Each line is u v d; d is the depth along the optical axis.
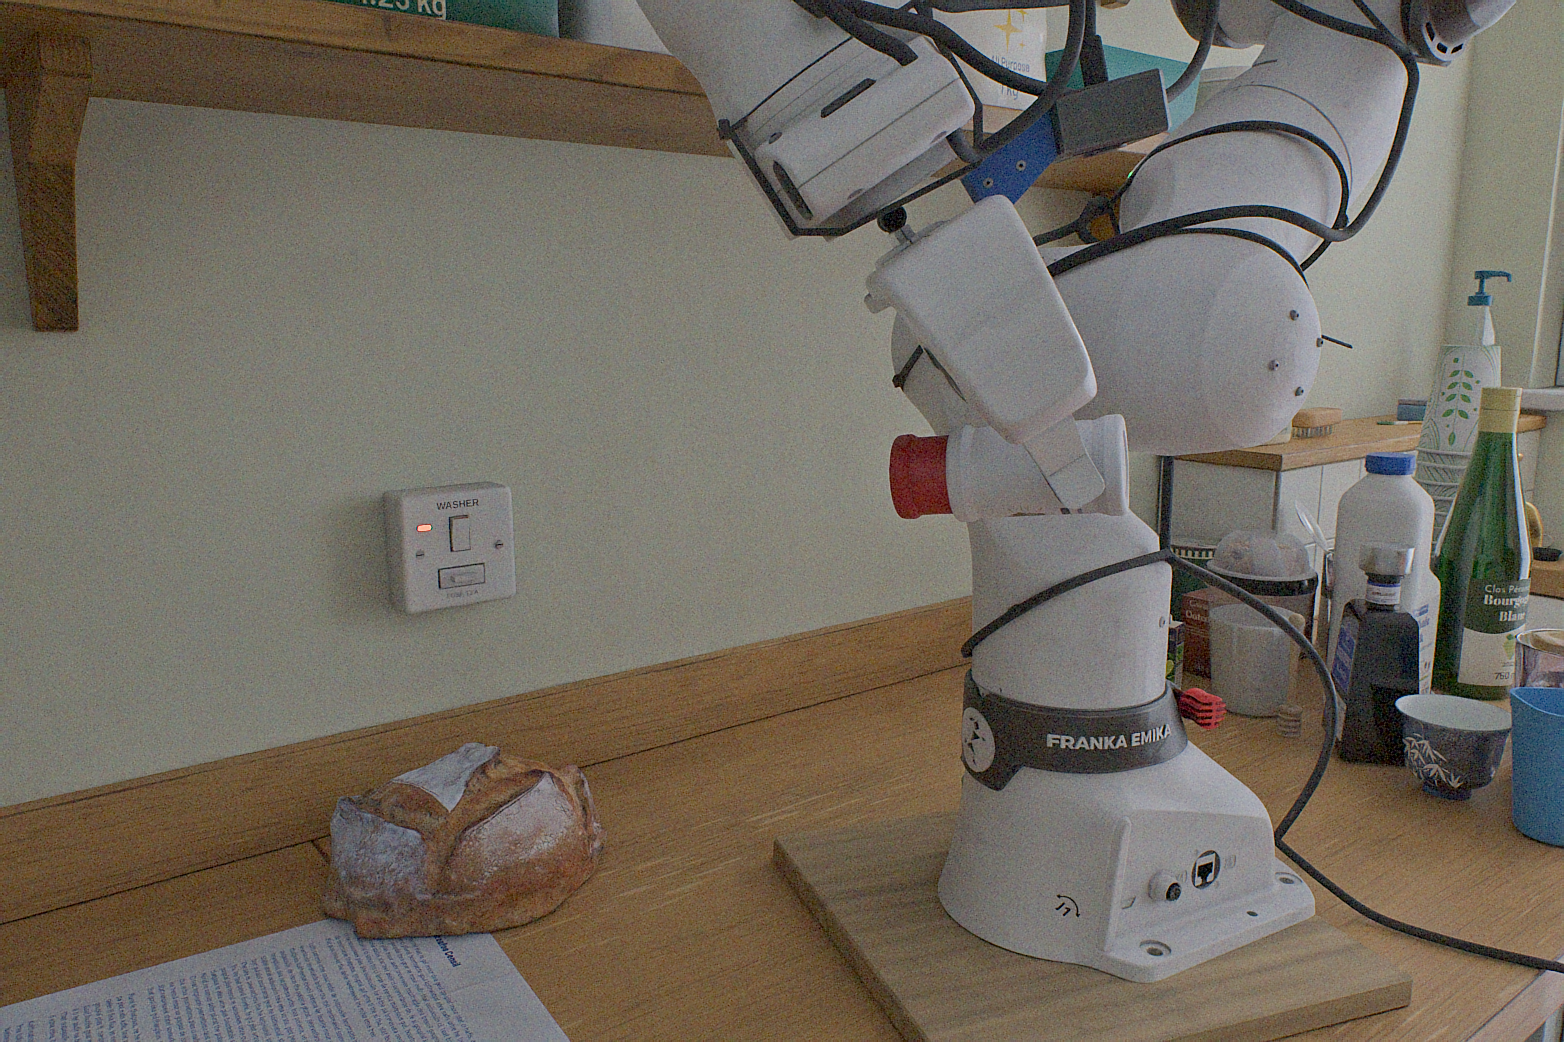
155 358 0.729
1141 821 0.624
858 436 1.104
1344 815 0.853
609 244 0.913
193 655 0.768
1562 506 1.741
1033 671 0.624
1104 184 1.176
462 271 0.843
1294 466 1.298
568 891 0.731
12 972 0.655
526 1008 0.619
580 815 0.760
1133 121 0.430
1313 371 0.547
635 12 0.720
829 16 0.393
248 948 0.678
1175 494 1.400
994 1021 0.578
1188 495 1.386
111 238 0.705
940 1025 0.575
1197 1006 0.590
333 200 0.781
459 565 0.838
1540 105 1.704
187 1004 0.623
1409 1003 0.618
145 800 0.744
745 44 0.415
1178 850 0.643
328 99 0.694
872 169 0.374
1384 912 0.716
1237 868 0.670
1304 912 0.672
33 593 0.707
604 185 0.902
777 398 1.038
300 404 0.787
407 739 0.847
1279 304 0.528
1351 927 0.699
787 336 1.035
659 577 0.988
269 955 0.671
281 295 0.769
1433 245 1.776
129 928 0.701
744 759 0.963
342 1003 0.624
